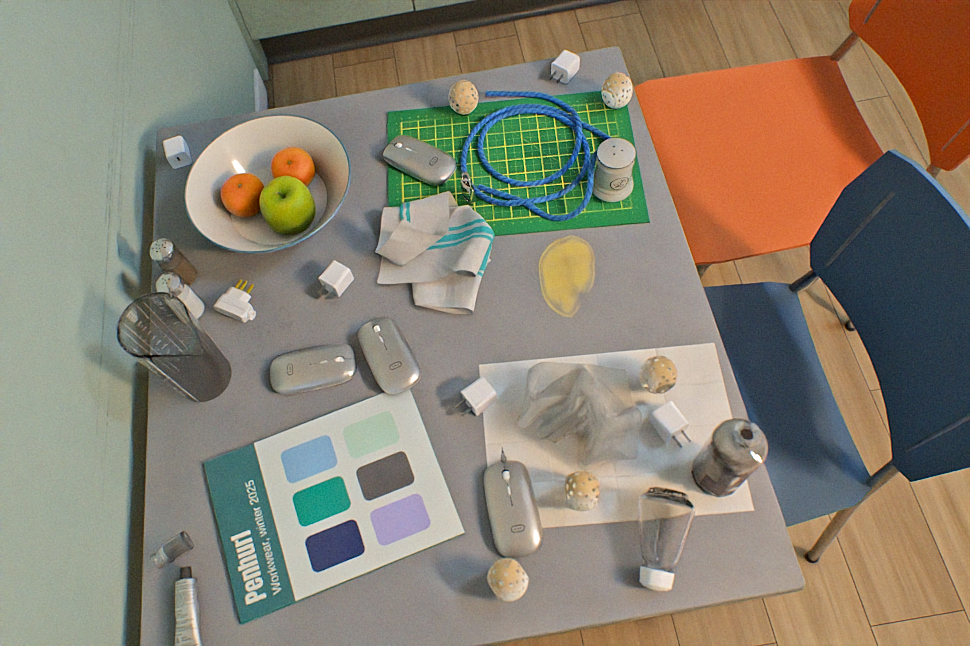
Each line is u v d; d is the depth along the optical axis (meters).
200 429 0.991
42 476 0.803
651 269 1.037
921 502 1.575
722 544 0.872
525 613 0.858
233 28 2.018
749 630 1.497
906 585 1.508
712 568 0.861
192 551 0.922
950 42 1.243
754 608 1.514
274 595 0.885
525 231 1.077
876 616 1.489
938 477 1.594
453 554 0.893
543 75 1.207
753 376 1.261
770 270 1.840
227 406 1.002
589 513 0.900
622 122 1.148
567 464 0.928
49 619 0.771
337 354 1.000
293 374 0.991
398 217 1.086
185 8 1.618
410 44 2.277
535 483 0.921
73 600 0.819
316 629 0.870
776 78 1.519
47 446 0.822
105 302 1.015
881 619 1.486
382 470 0.939
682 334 0.991
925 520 1.559
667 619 1.519
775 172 1.435
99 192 1.056
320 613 0.877
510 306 1.031
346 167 1.088
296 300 1.065
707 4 2.243
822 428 1.207
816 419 1.216
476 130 1.158
